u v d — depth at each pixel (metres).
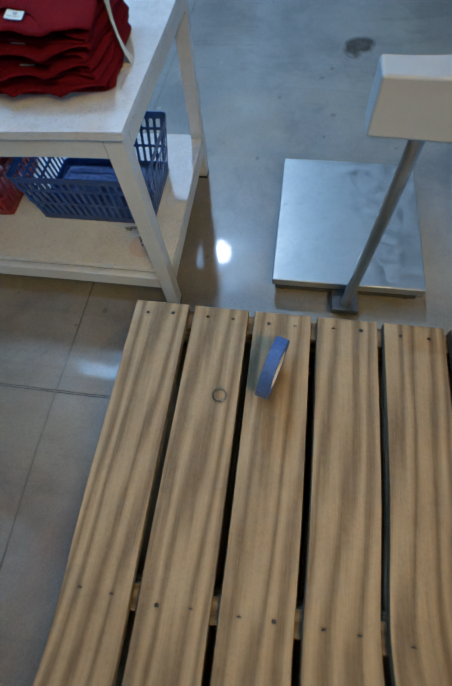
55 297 1.654
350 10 2.509
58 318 1.608
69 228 1.527
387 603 0.653
